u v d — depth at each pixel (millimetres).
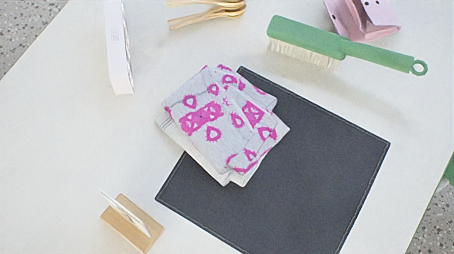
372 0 1056
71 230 932
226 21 1094
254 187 960
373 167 974
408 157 982
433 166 975
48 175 970
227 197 953
